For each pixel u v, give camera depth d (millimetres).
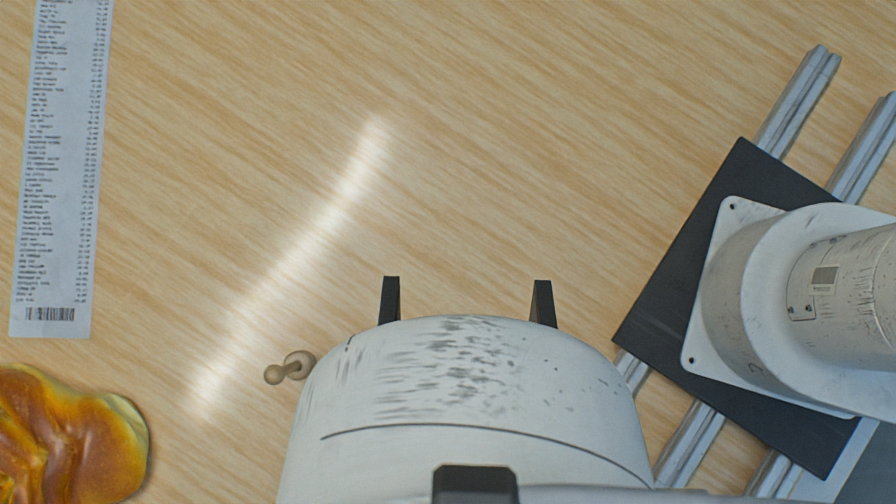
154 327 538
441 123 561
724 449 544
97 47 556
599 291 553
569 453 130
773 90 573
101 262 541
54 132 548
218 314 540
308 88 560
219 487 528
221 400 534
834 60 556
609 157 563
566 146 563
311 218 550
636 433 148
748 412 521
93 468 487
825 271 402
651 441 543
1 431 480
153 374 534
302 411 150
